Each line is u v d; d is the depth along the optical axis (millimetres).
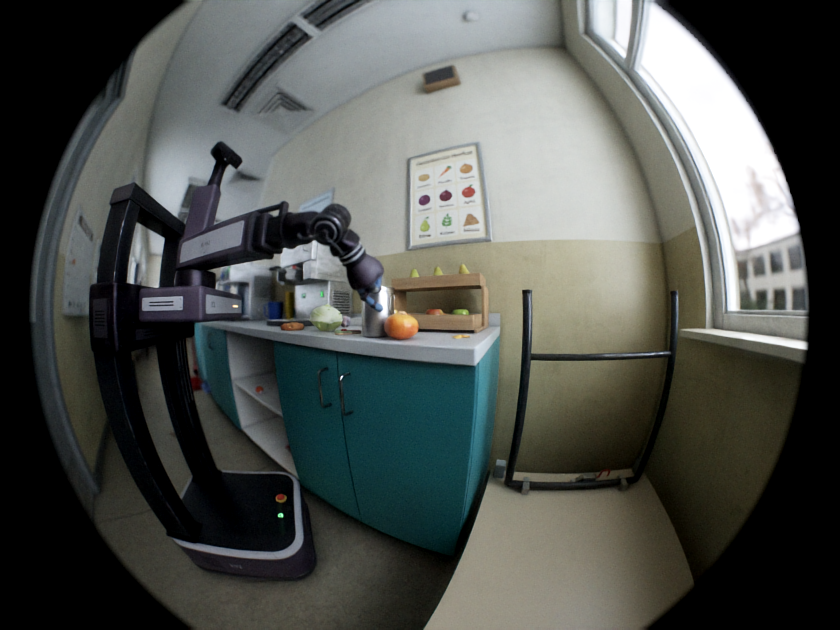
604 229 750
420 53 956
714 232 250
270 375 1388
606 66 363
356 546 549
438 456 482
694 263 381
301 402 711
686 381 415
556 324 875
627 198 670
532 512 459
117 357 169
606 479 481
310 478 742
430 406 490
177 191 1855
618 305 738
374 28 660
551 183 847
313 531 584
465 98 998
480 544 375
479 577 259
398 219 1214
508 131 911
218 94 768
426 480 497
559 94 730
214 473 503
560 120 768
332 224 370
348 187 1393
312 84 1146
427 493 496
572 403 829
